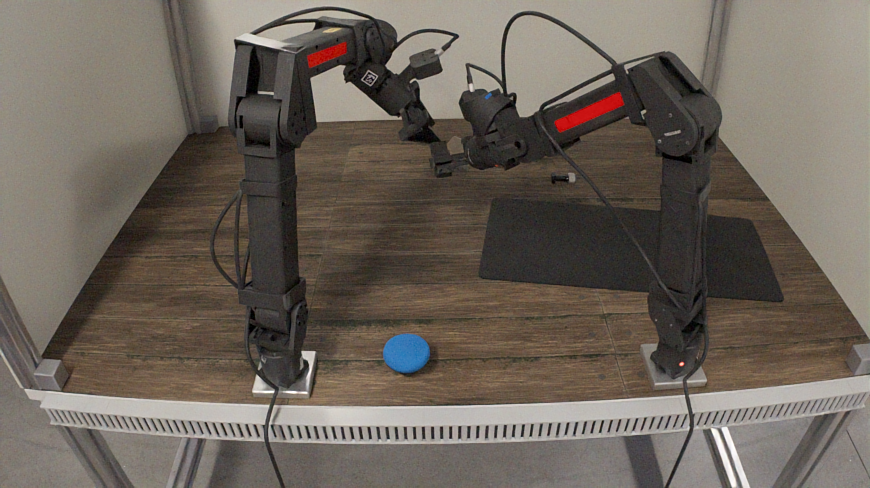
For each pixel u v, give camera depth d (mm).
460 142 1135
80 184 1064
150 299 1041
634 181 1353
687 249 759
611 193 1311
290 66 696
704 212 723
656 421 836
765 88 1275
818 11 1024
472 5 1458
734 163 1426
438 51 986
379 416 840
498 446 1720
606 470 1636
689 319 785
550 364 911
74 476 1581
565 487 1598
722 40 1457
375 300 1038
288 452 1704
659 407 838
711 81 1532
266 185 744
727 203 1275
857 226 956
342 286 1069
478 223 1223
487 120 917
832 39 990
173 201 1315
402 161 1439
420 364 865
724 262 1102
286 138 718
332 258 1135
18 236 865
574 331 968
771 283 1047
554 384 879
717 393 852
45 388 852
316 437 849
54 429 1719
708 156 711
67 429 933
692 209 731
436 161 1024
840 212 1010
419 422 831
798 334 938
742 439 1686
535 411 843
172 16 1420
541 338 957
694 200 719
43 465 1600
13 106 840
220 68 1538
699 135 678
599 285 1057
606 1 1448
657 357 874
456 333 970
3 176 823
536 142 865
